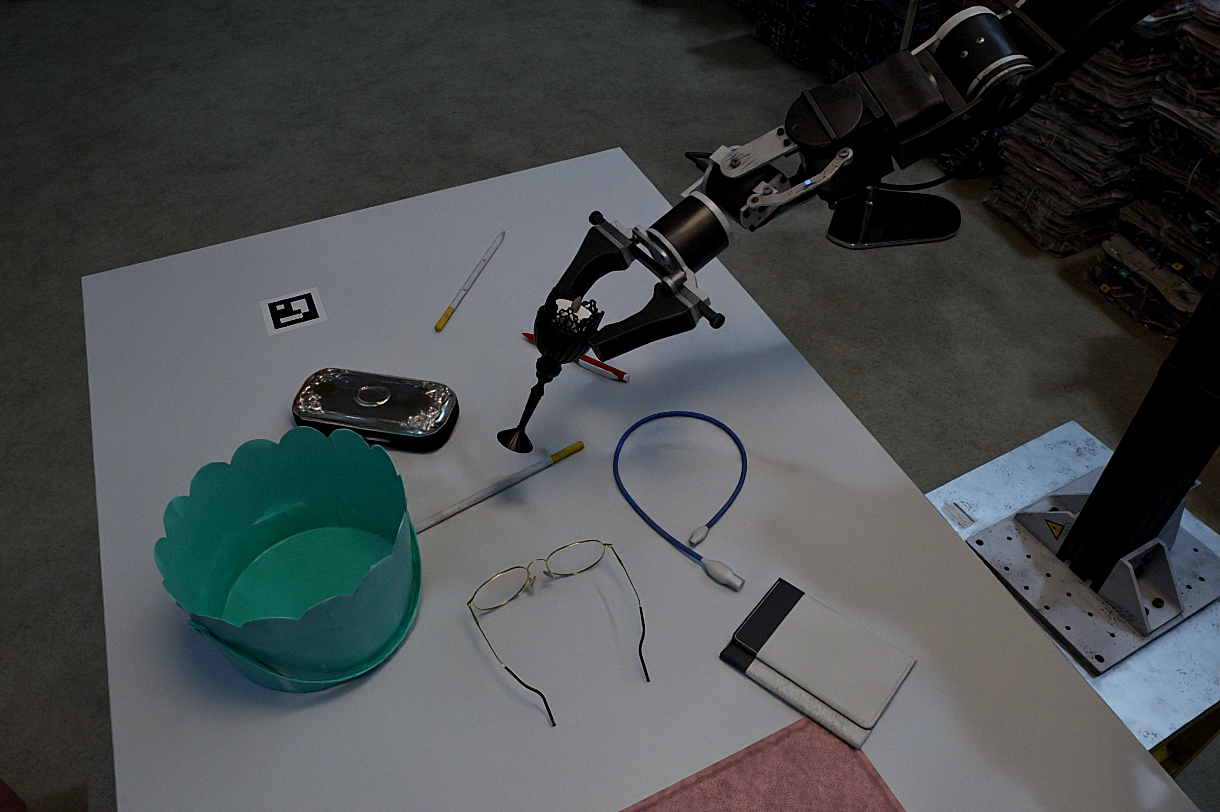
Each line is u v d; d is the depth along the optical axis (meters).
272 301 1.102
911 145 0.763
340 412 0.925
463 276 1.131
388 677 0.759
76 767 1.430
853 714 0.714
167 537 0.722
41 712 1.494
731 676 0.755
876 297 2.194
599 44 3.162
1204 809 1.360
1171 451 0.914
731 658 0.757
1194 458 0.909
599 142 2.710
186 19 3.356
